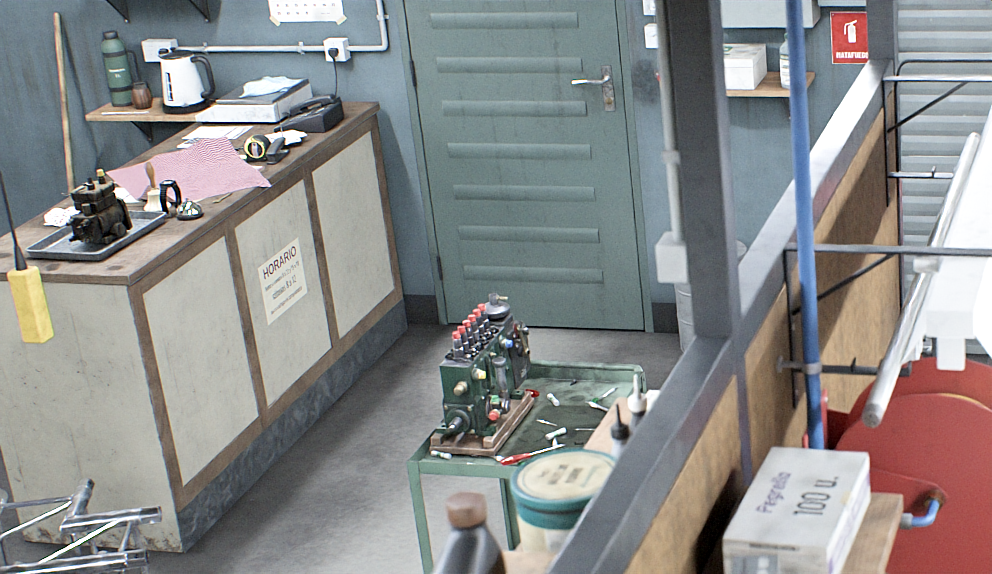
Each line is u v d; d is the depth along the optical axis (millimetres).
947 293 2218
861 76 3154
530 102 6668
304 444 6216
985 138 2981
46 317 3635
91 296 5227
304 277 6264
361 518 5698
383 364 6819
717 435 2064
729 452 2124
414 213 6968
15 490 5599
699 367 2043
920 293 2624
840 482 2053
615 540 1698
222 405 5749
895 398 2654
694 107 2011
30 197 7327
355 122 6565
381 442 6197
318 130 6398
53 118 7146
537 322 7053
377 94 6790
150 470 5447
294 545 5559
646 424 1914
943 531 2582
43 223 5641
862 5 6114
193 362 5565
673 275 2105
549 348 6872
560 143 6712
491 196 6863
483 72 6659
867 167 3009
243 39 6816
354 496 5839
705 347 2094
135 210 5707
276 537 5613
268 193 5977
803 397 2549
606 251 6858
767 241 2411
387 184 6941
